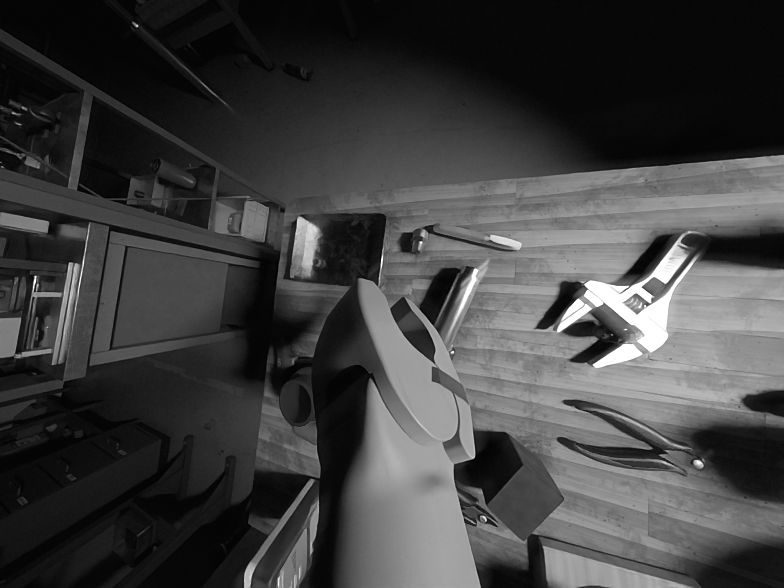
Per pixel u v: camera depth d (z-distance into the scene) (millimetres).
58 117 640
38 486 1247
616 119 930
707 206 212
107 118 2604
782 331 190
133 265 763
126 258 744
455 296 250
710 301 206
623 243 231
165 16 1471
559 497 193
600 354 224
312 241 367
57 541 1242
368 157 1332
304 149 1512
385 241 299
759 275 197
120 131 2464
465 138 1141
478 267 277
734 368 197
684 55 872
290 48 1640
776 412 187
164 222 798
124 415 1989
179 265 896
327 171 1429
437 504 64
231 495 1480
